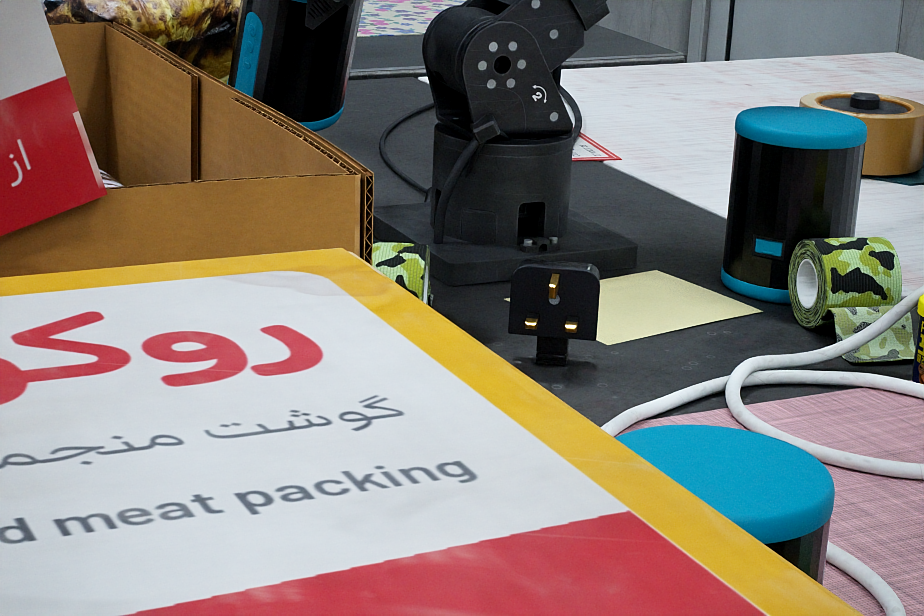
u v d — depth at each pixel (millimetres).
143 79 1068
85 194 745
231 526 452
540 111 1237
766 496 626
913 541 863
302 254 670
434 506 469
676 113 1743
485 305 1171
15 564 427
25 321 587
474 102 1215
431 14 2203
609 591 428
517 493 479
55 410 518
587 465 498
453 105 1281
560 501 475
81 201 745
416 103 1731
